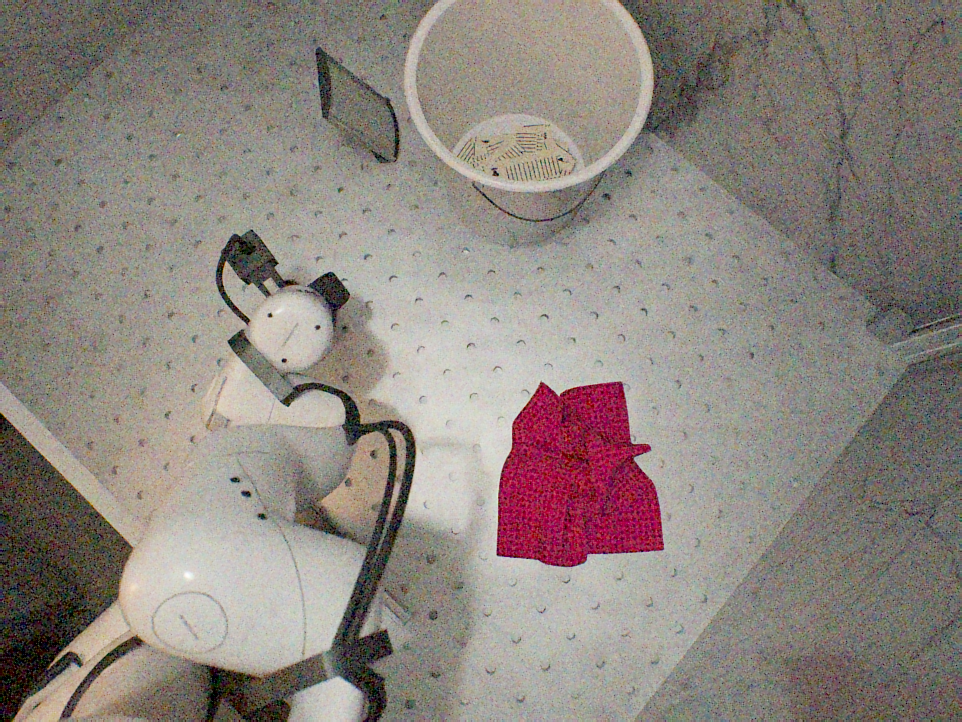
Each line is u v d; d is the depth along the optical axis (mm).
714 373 916
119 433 907
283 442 469
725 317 931
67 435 907
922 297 848
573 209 806
